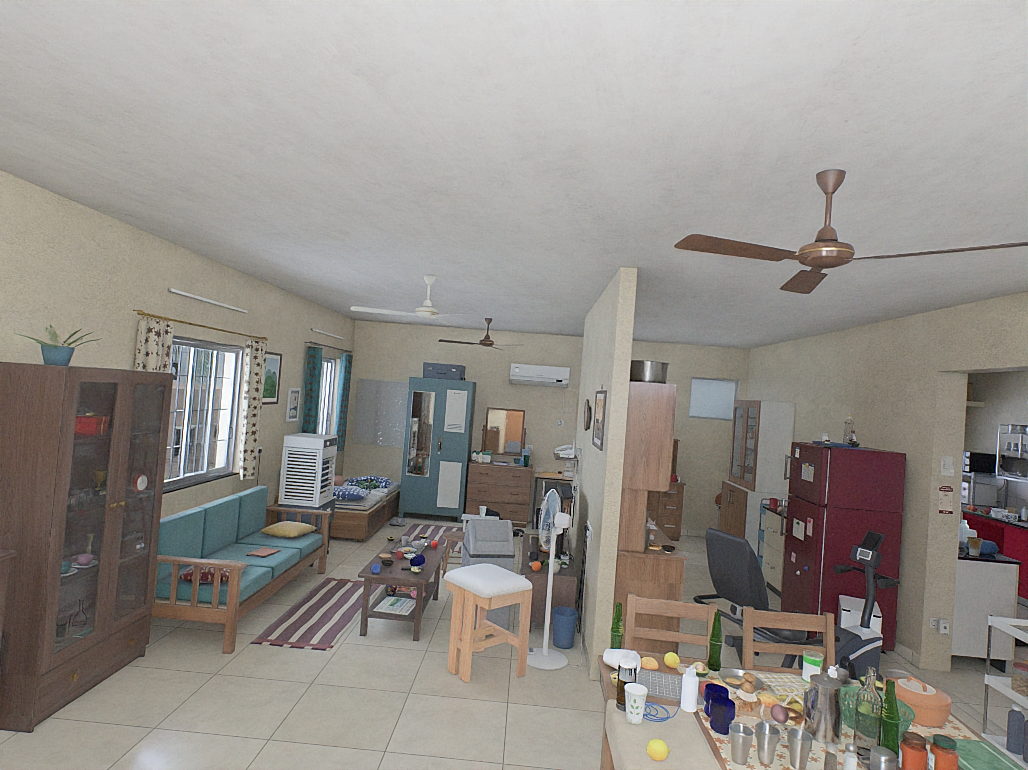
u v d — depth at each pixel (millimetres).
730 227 3006
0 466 3034
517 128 2070
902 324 5156
